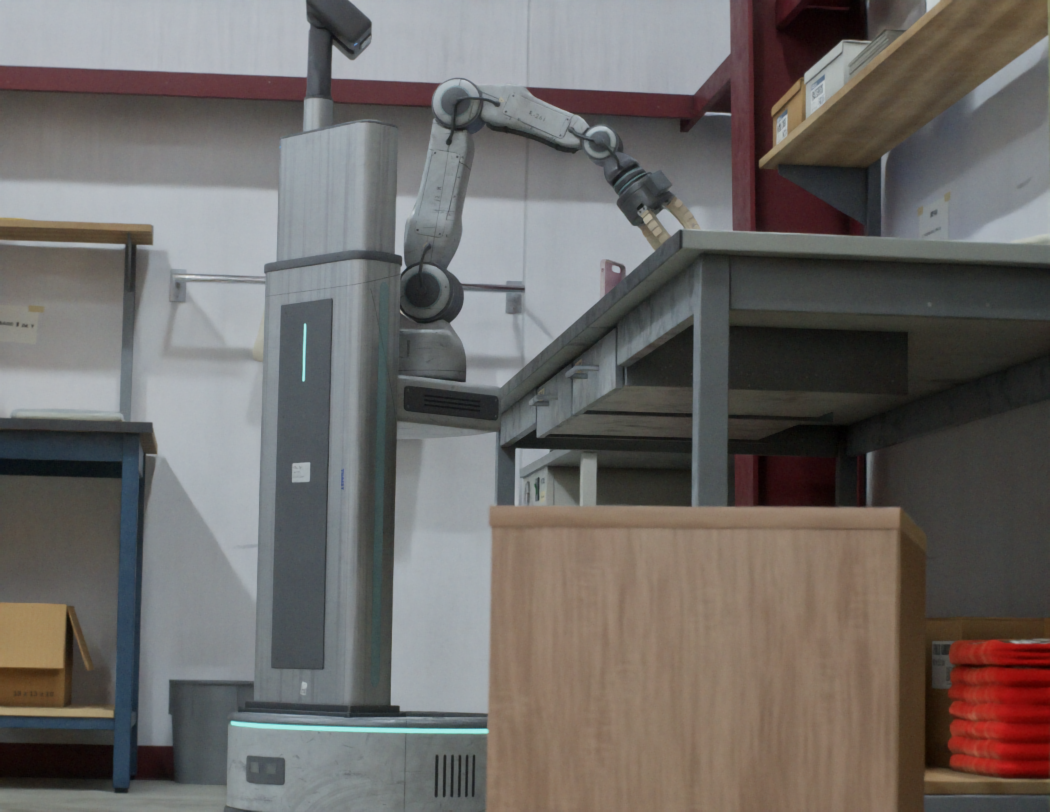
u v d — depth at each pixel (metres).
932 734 3.708
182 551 6.770
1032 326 3.864
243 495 6.805
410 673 6.815
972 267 3.274
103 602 6.730
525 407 5.023
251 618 6.776
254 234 6.876
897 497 5.433
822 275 3.248
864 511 2.067
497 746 2.111
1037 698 3.316
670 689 2.086
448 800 4.029
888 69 4.603
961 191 5.024
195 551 6.774
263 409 4.282
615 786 2.087
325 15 4.435
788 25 5.869
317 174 4.252
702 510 2.095
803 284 3.244
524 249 6.966
